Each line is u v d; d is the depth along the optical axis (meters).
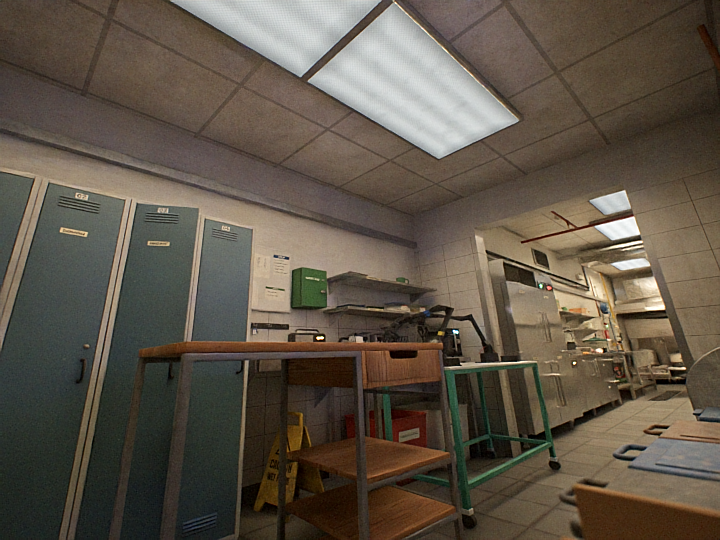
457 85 1.972
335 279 2.768
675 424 1.014
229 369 1.700
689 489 0.538
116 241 1.528
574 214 5.129
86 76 1.885
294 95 2.069
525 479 2.232
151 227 1.608
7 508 1.117
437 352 1.531
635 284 8.910
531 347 3.328
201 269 1.743
